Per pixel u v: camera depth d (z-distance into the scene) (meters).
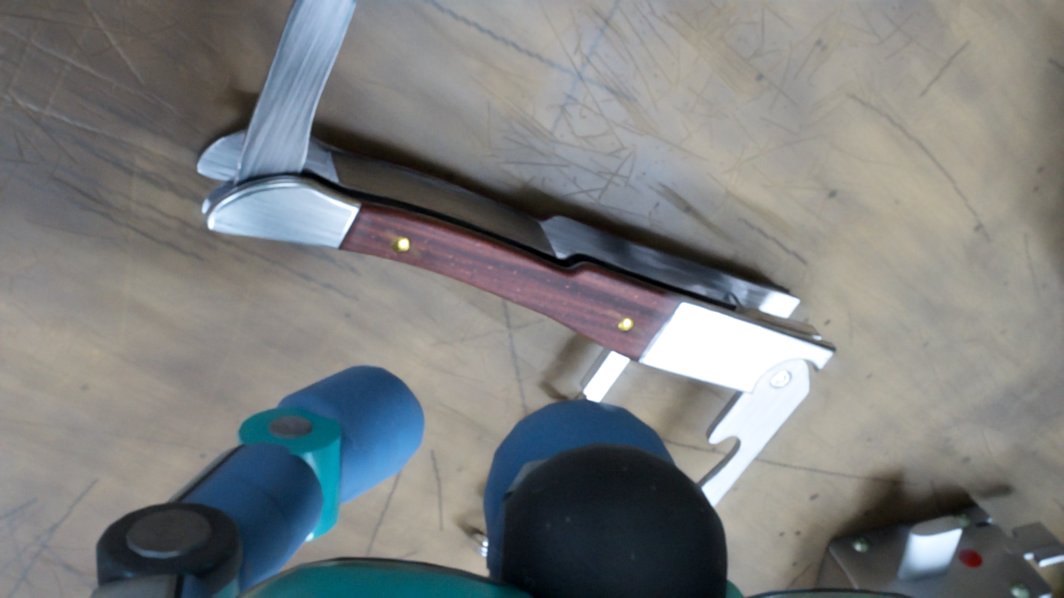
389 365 0.208
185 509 0.130
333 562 0.070
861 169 0.215
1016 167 0.227
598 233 0.201
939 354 0.253
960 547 0.282
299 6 0.147
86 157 0.167
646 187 0.202
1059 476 0.297
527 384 0.221
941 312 0.245
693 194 0.206
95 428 0.196
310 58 0.152
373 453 0.158
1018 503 0.298
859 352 0.245
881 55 0.200
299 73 0.153
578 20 0.178
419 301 0.201
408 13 0.169
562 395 0.226
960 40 0.204
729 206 0.210
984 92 0.213
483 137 0.186
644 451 0.079
